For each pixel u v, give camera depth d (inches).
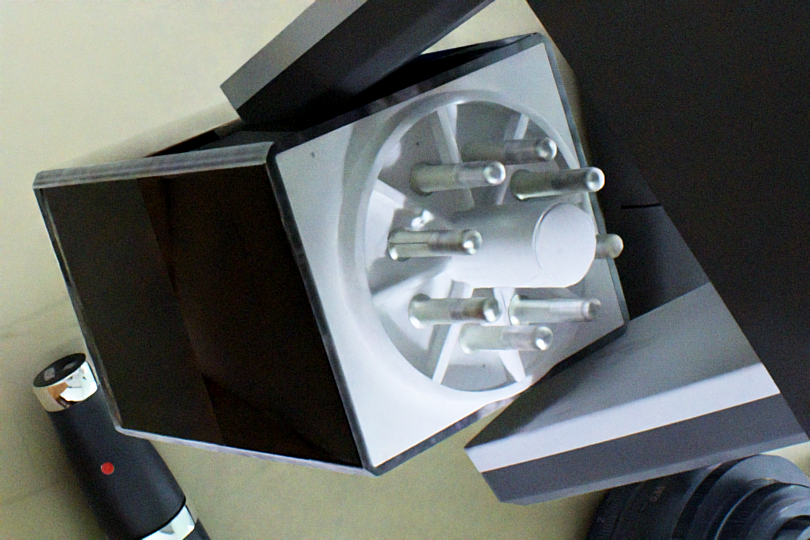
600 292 6.67
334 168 6.07
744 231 4.24
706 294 6.39
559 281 5.80
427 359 6.13
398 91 6.26
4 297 13.26
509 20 16.36
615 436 5.81
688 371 5.50
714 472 15.50
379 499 15.03
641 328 6.62
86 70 13.84
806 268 4.13
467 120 6.34
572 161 6.51
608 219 16.18
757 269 4.26
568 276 5.81
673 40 4.16
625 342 6.58
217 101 14.48
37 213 13.48
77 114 13.76
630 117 4.37
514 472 6.47
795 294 4.19
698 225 4.35
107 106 13.91
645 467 5.75
